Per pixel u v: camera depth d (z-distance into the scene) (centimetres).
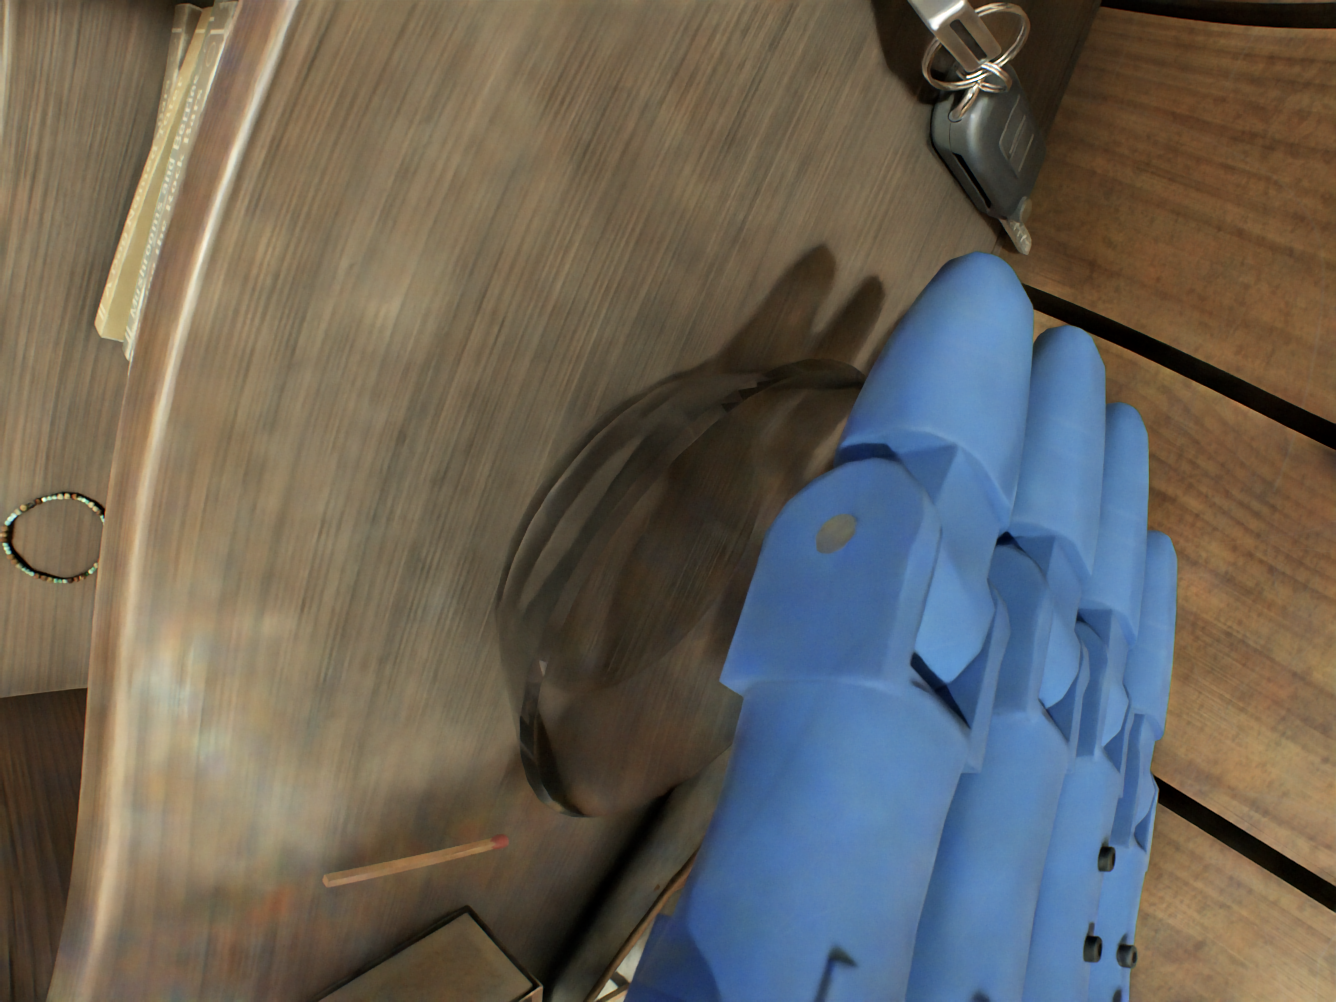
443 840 16.7
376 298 9.5
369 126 8.1
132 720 9.0
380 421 10.5
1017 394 5.4
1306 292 19.8
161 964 11.2
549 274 11.6
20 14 25.9
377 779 13.9
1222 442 21.4
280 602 10.4
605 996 26.6
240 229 7.5
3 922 27.3
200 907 11.4
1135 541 7.8
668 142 12.0
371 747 13.4
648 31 10.4
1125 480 8.2
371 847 14.7
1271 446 20.4
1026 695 5.1
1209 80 21.3
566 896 23.9
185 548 8.8
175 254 7.8
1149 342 23.5
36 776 33.6
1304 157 19.7
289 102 7.2
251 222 7.6
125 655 8.6
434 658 13.7
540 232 11.1
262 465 9.3
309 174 7.9
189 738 9.9
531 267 11.3
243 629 10.1
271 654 10.7
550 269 11.6
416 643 13.2
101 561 9.4
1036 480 6.4
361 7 7.2
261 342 8.5
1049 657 5.7
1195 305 22.0
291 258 8.2
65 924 11.3
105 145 29.6
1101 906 6.9
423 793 15.3
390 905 16.2
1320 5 19.6
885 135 16.7
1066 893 5.7
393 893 16.1
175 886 10.8
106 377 34.7
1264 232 20.5
